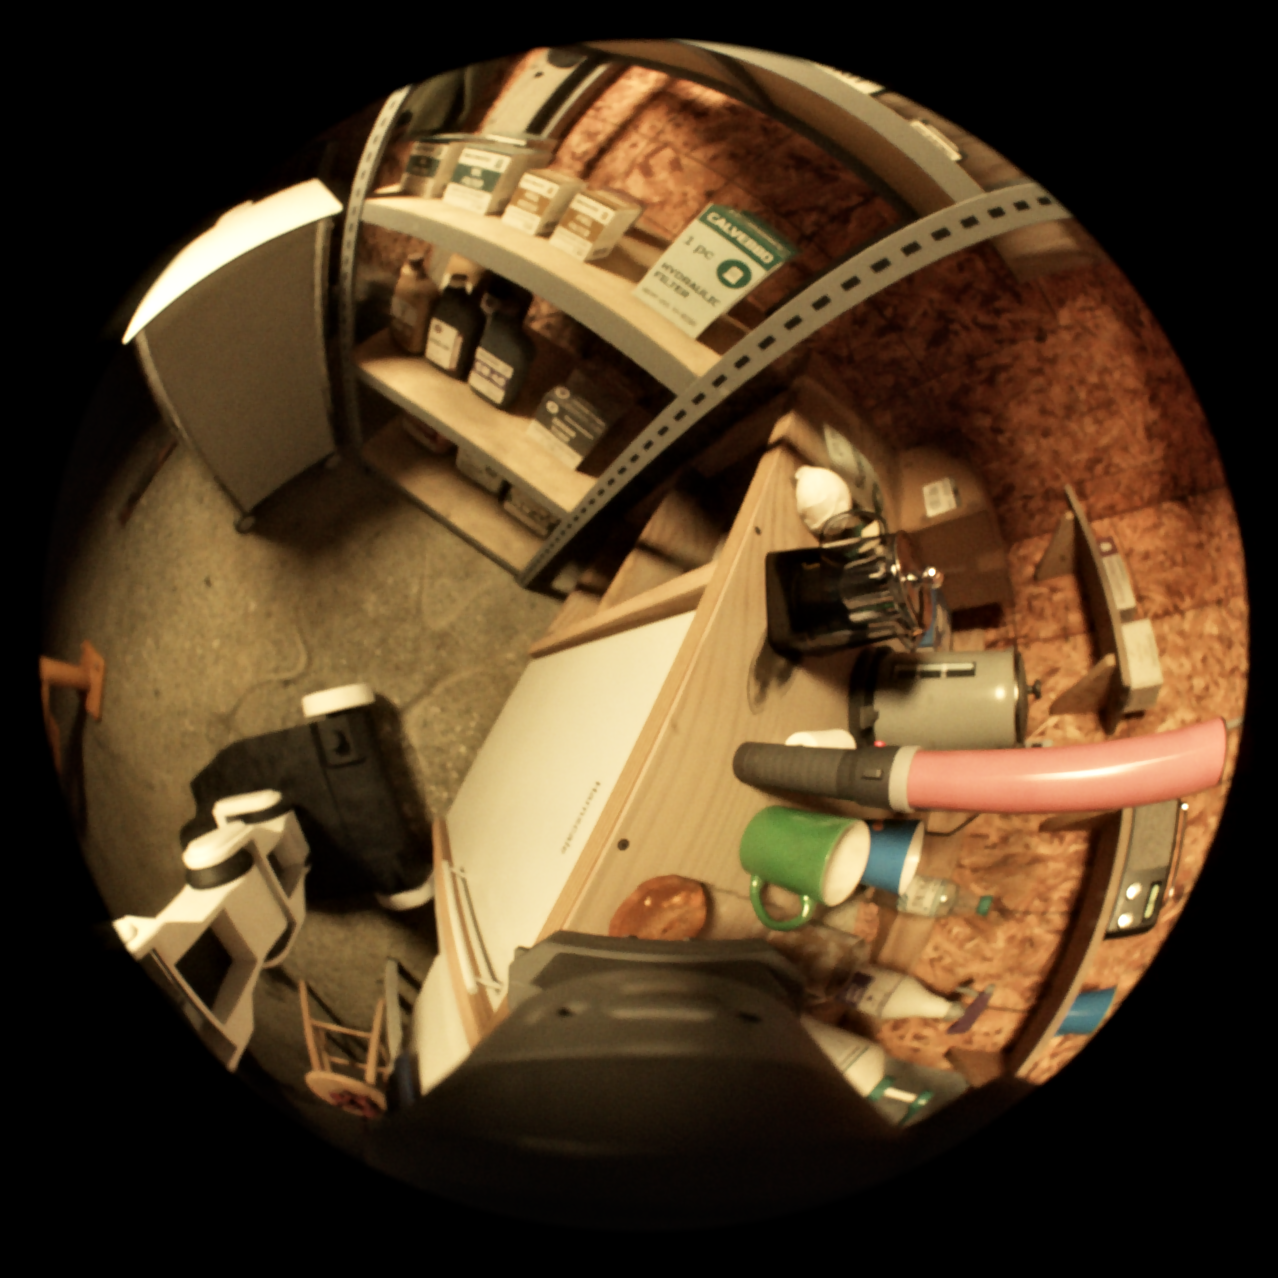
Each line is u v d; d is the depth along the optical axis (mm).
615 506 1268
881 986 304
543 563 933
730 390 358
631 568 775
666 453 1112
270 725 676
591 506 655
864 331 526
